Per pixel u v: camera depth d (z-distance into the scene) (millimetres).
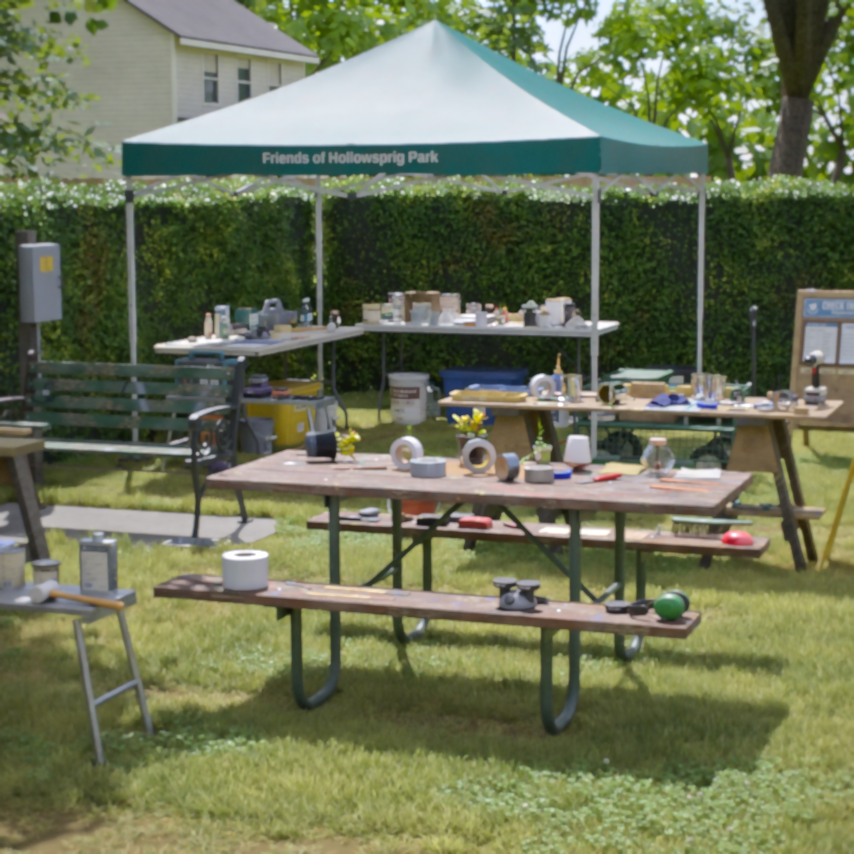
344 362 15600
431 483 6541
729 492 6333
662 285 14613
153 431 13043
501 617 5932
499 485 6493
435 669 6891
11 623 7653
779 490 8531
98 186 12292
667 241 14556
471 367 14119
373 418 13990
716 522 7139
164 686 6756
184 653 7055
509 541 7274
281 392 11289
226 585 6307
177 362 11463
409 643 7225
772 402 8539
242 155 11571
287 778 5596
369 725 6140
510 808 5348
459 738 5949
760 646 7135
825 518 9792
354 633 7365
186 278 13289
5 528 9806
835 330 11918
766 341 14368
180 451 9577
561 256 14793
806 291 12023
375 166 11286
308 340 12664
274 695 6591
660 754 5853
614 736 6054
